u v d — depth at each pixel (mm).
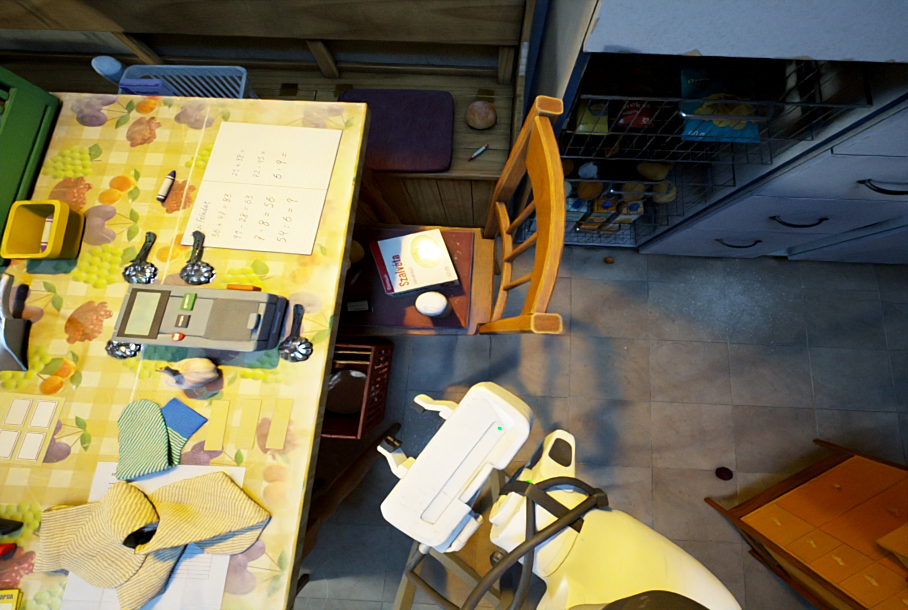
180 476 383
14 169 431
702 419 1104
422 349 1150
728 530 1040
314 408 397
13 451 389
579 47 362
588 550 203
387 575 1019
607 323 1166
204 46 789
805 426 1099
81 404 399
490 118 760
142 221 444
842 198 646
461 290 699
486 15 646
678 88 847
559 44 488
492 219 632
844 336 1155
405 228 749
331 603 1005
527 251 1218
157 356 410
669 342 1153
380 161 743
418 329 705
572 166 797
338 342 1014
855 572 690
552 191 317
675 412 1108
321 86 821
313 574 1020
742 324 1164
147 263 429
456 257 712
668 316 1170
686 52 345
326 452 1087
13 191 431
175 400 396
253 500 374
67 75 829
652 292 1187
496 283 1195
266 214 442
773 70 599
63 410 398
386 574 1021
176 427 390
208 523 359
